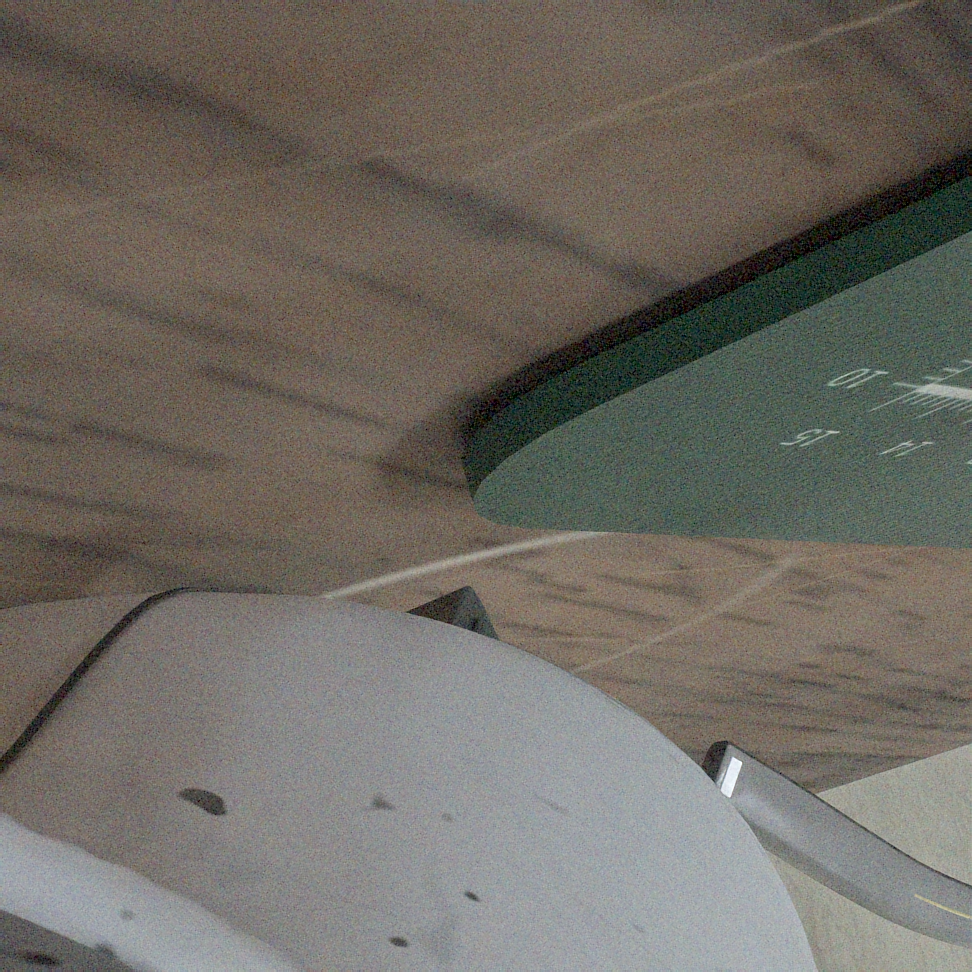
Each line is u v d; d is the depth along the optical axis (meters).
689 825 0.100
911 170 0.130
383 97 0.103
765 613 0.241
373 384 0.139
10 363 0.121
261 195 0.109
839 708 0.322
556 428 0.143
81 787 0.085
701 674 0.266
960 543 0.211
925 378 0.155
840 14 0.108
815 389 0.150
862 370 0.149
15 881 0.060
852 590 0.242
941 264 0.133
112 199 0.105
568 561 0.196
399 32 0.098
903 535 0.201
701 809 0.103
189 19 0.092
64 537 0.151
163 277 0.115
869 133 0.123
